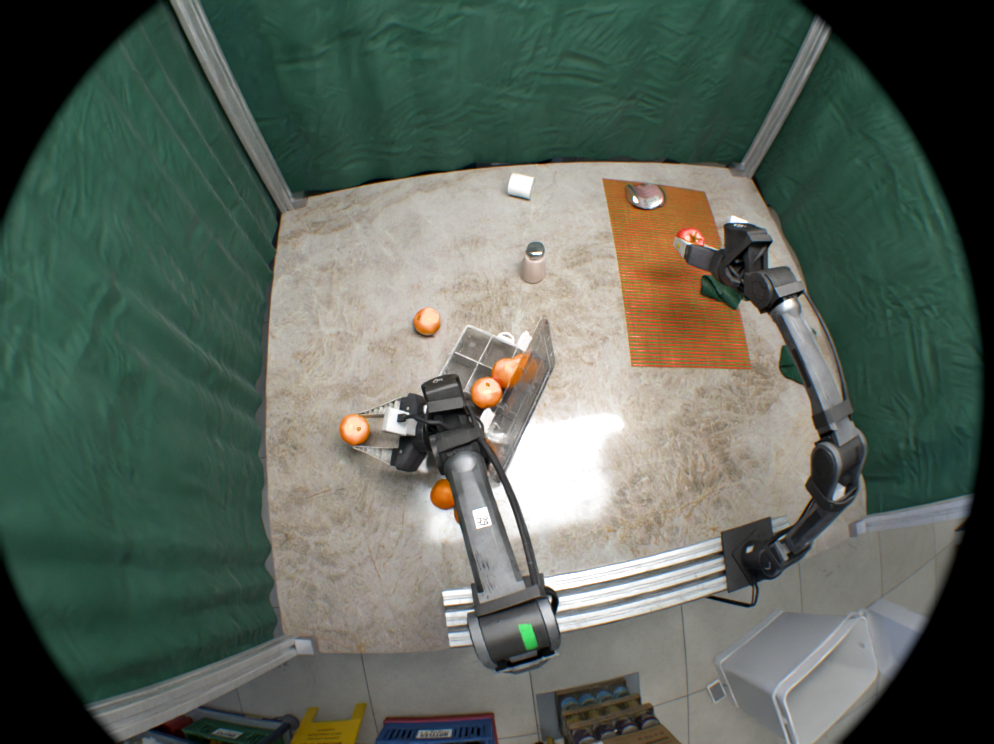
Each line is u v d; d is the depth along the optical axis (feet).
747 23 2.074
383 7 2.088
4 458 0.816
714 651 4.927
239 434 2.738
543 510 2.872
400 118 3.106
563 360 3.182
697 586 2.571
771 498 2.816
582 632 5.154
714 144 3.554
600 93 3.027
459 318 3.300
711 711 4.612
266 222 3.440
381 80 2.684
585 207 3.606
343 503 2.911
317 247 3.549
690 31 2.283
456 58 2.621
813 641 3.524
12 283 0.864
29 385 0.973
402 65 2.621
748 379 3.105
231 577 2.255
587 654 5.053
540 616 1.295
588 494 2.894
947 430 1.768
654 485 2.894
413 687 4.963
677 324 3.249
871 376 2.627
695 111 3.145
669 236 3.506
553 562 2.765
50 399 1.087
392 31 2.306
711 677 4.799
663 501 2.858
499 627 1.289
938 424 1.871
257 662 1.972
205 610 1.910
